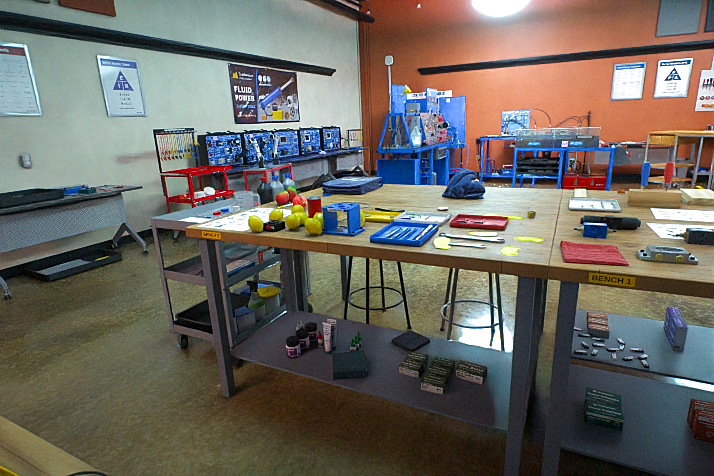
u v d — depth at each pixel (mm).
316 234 1634
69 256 4447
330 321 2092
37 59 4121
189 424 1937
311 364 1999
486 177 9055
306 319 2462
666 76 7608
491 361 1957
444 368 1846
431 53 9378
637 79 7814
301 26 7919
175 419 1975
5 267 4037
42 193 3765
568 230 1554
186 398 2126
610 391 1708
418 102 9353
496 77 8905
